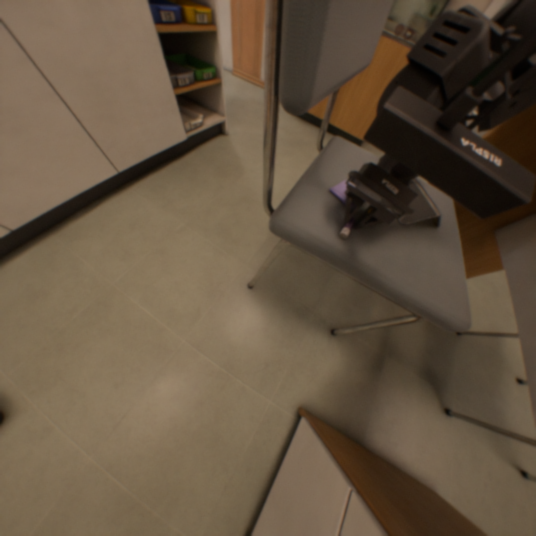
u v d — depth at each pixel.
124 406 0.446
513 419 0.637
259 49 1.415
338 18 0.101
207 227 0.762
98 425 0.417
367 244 0.267
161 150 0.787
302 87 0.116
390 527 0.182
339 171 0.347
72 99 0.454
